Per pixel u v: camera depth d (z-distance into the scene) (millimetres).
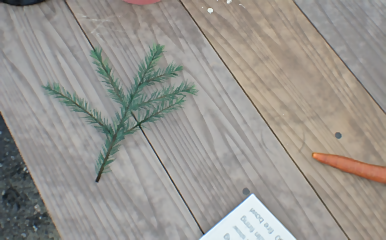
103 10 959
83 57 913
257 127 868
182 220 793
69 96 878
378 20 978
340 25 968
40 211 1530
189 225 790
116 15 956
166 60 918
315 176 834
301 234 792
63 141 841
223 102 886
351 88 909
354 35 960
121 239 776
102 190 808
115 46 926
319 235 792
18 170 1582
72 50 918
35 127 850
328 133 869
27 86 882
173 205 803
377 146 862
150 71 892
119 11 960
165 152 841
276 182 827
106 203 799
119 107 857
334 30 963
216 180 824
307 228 796
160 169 827
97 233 778
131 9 963
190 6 972
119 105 874
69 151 834
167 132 856
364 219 806
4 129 1639
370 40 956
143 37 937
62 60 908
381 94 907
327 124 876
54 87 871
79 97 878
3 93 875
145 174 823
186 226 789
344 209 812
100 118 840
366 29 967
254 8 977
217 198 811
